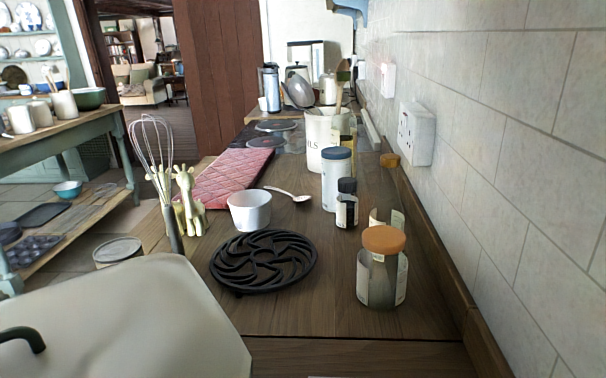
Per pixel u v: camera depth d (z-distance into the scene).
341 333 0.480
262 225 0.752
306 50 2.318
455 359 0.433
